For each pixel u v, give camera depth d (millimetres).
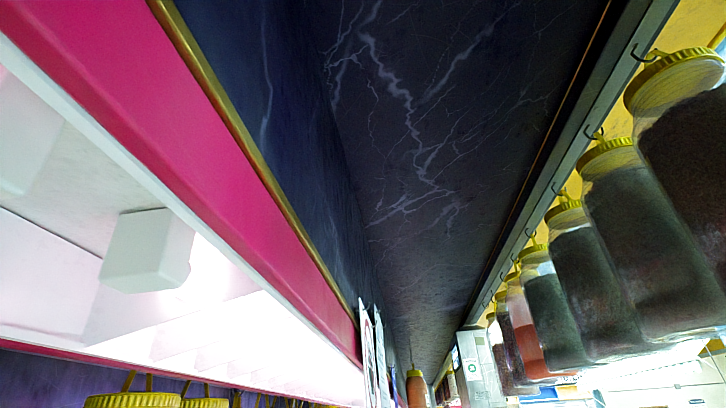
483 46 599
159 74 142
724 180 389
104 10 116
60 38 98
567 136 749
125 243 230
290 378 626
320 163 482
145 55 134
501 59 623
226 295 277
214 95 182
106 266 222
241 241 203
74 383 977
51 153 193
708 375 7490
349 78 636
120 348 311
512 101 709
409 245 1260
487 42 593
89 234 270
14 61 100
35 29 93
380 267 1421
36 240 249
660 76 508
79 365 999
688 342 4892
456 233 1202
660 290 509
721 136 399
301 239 326
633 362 5947
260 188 240
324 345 487
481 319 2305
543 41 598
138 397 479
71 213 244
